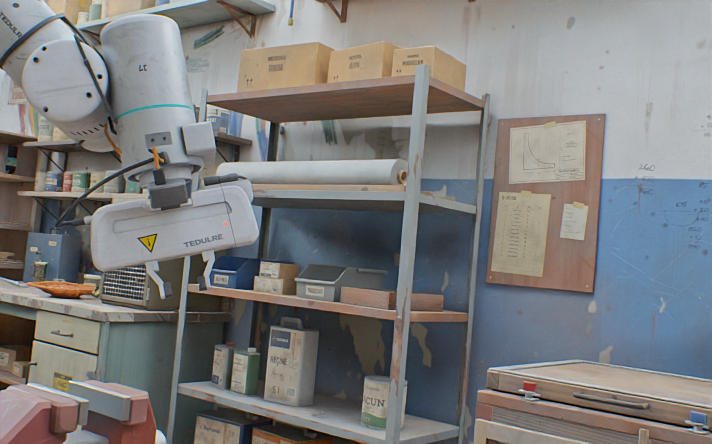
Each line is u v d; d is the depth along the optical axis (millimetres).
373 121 3362
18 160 5146
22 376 3865
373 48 2883
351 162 2835
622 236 2636
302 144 3613
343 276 2883
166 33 954
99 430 835
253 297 3022
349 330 3328
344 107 3167
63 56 927
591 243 2691
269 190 3027
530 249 2831
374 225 3301
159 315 3414
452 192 3075
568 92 2812
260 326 3616
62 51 928
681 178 2534
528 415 1911
